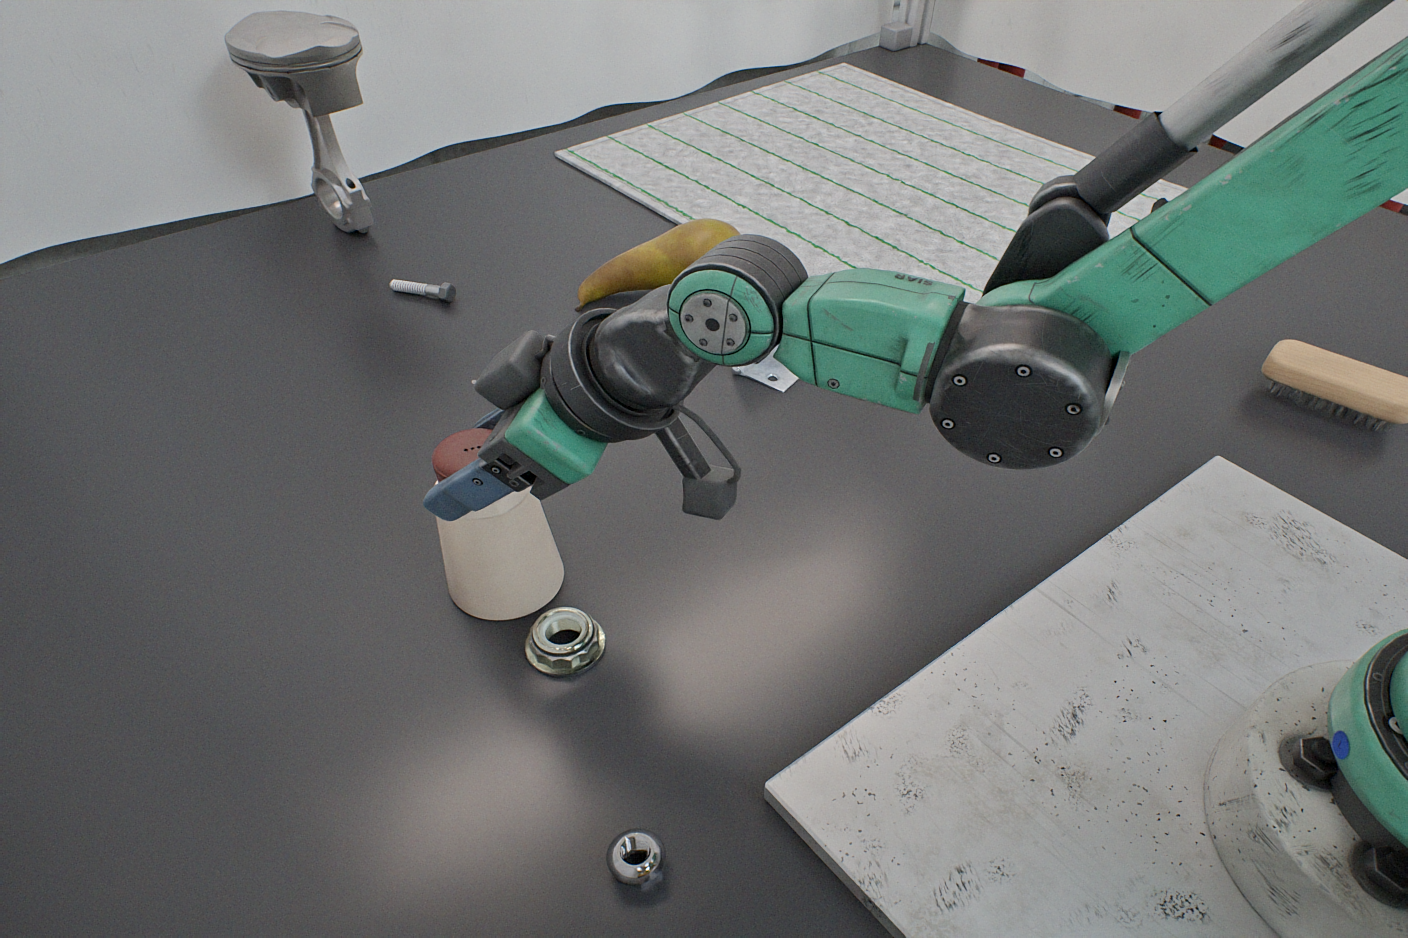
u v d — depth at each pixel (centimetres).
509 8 85.4
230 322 67.9
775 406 62.4
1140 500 56.5
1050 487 57.2
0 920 36.9
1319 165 22.8
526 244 77.3
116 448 57.5
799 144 92.4
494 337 67.4
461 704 44.8
